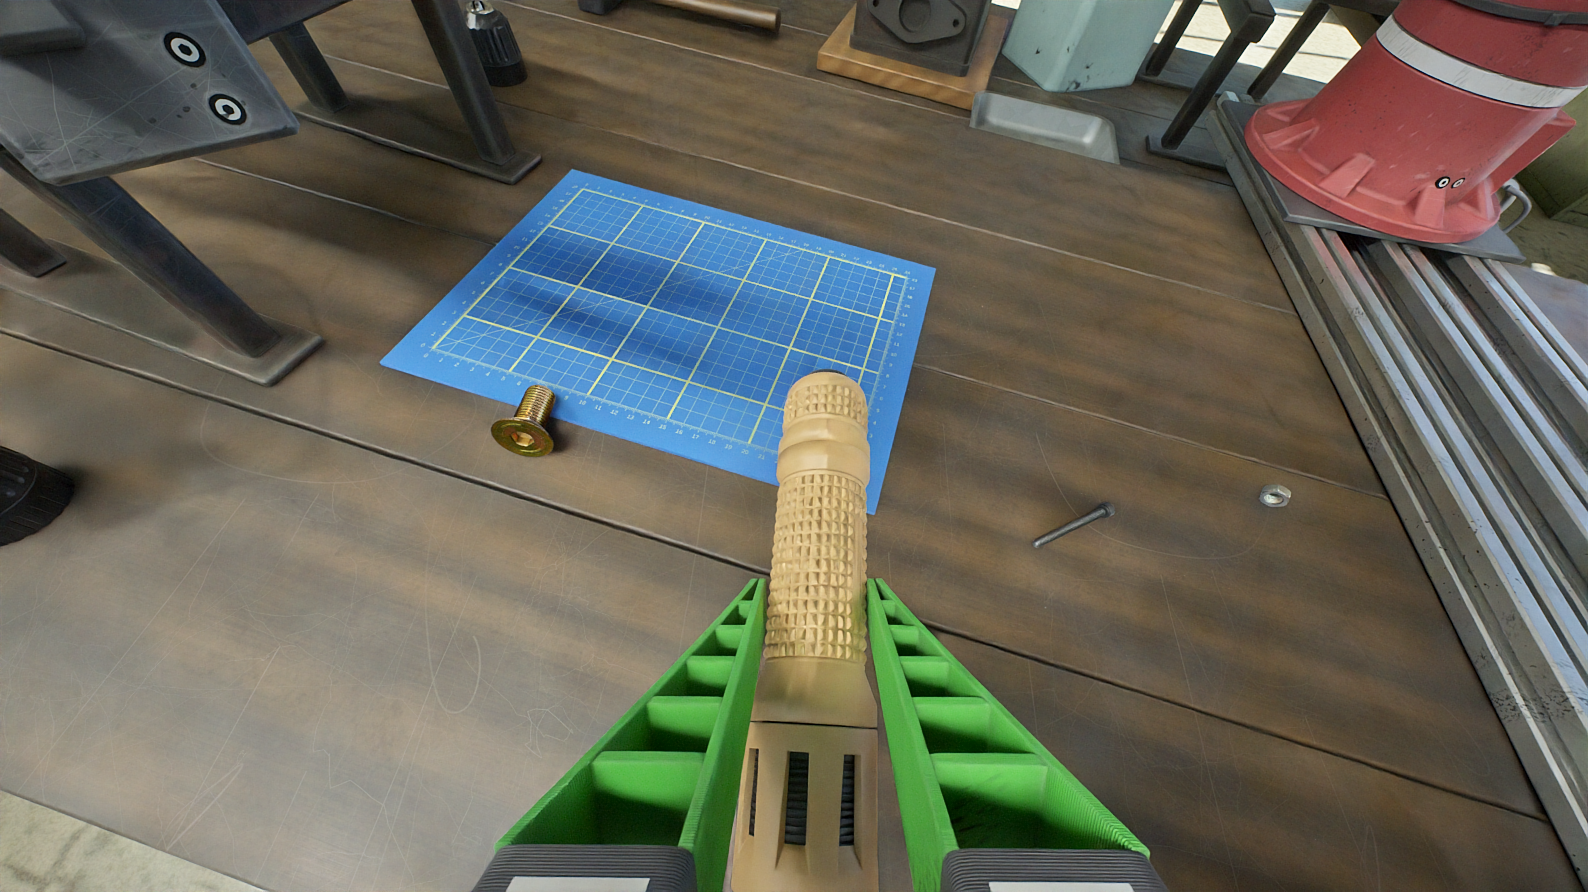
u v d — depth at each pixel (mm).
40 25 77
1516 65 344
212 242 333
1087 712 239
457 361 300
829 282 367
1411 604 284
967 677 89
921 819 67
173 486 250
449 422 283
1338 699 253
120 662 211
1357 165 411
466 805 199
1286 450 333
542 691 221
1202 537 293
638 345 320
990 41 718
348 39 476
